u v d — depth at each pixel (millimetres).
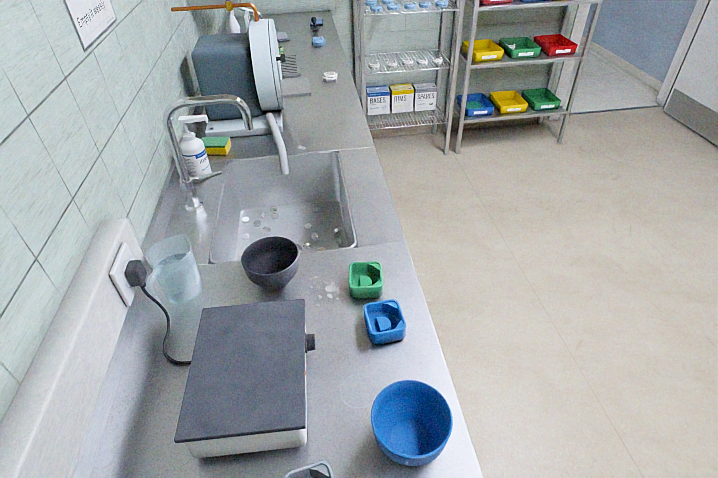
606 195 2738
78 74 823
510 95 3238
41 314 643
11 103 628
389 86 3089
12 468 503
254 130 1537
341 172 1359
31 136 665
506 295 2144
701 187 2774
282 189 1519
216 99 1048
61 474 576
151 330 915
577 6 2983
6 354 566
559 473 1526
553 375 1811
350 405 778
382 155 3177
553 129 3402
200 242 1123
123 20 1063
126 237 844
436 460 703
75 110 799
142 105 1125
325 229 1456
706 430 1624
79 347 648
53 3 765
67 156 756
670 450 1574
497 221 2575
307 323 918
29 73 677
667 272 2230
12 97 631
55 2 772
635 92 3872
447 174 2966
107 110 926
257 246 1006
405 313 931
